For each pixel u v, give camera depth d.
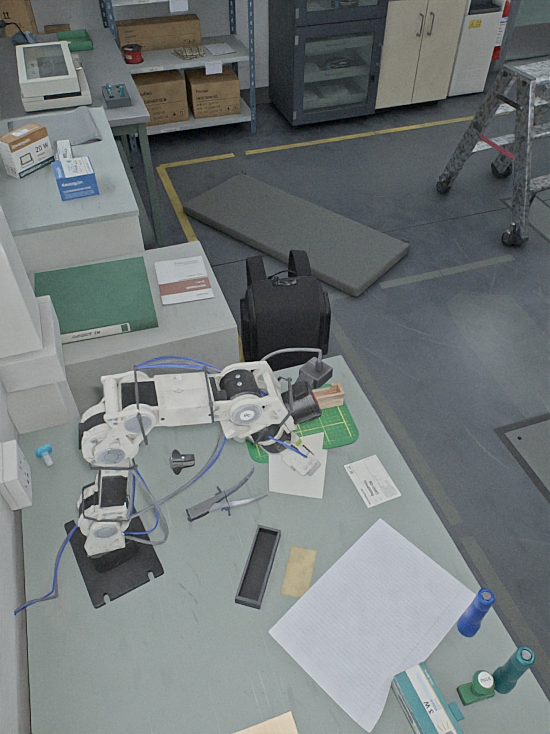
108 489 0.883
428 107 4.383
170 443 1.232
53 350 1.196
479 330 2.668
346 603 0.999
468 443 2.226
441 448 2.209
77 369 1.524
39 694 0.902
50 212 1.764
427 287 2.886
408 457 2.180
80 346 1.549
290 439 0.969
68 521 1.105
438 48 4.049
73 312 1.583
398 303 2.799
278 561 1.051
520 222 3.047
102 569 1.017
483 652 0.946
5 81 2.654
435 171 3.702
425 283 2.908
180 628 0.970
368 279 2.847
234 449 1.222
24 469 1.043
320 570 1.040
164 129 3.844
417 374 2.475
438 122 4.200
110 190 1.856
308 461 0.946
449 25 3.962
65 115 2.224
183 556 1.057
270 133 4.069
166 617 0.982
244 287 2.879
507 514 2.017
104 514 0.917
